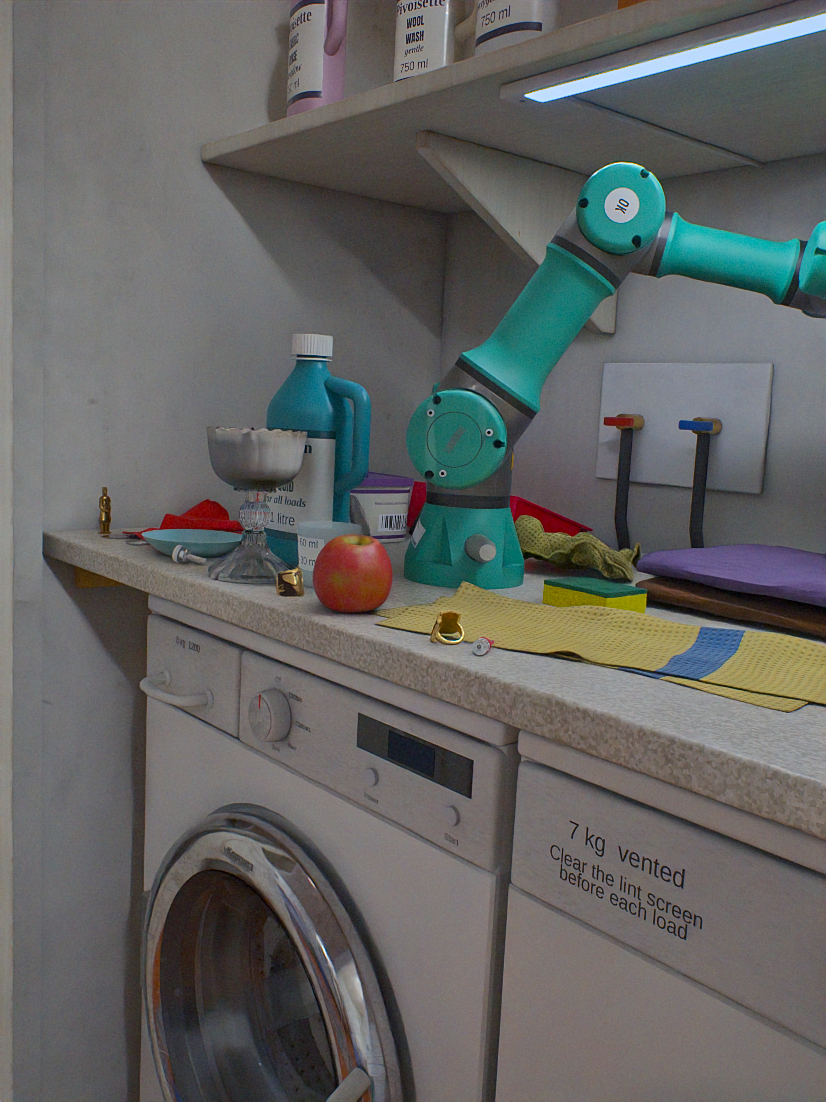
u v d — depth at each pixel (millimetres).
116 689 1428
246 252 1467
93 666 1402
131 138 1339
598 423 1474
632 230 887
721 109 1054
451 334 1699
